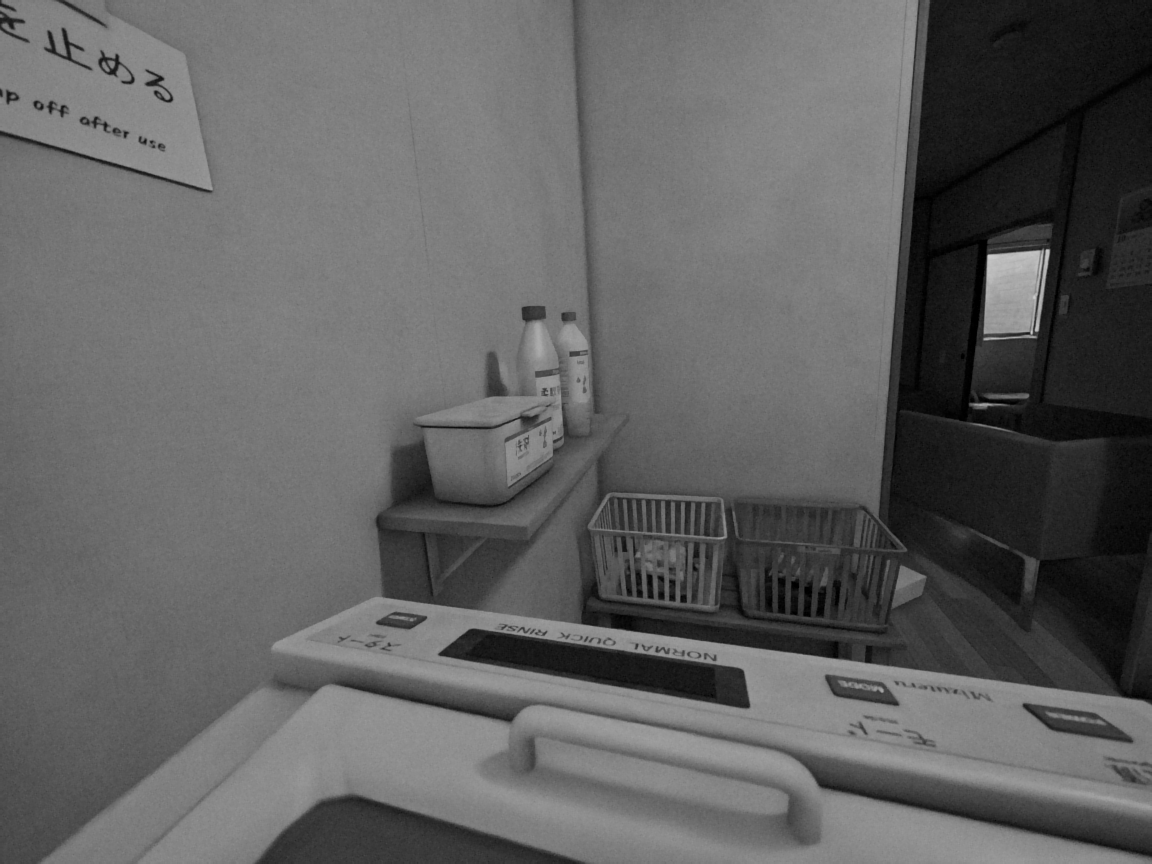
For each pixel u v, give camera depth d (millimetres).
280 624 362
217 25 317
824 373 1204
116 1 263
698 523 1389
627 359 1346
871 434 1203
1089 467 1414
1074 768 174
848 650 1282
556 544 1037
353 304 439
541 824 170
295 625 376
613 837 164
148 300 277
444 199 595
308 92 390
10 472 222
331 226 414
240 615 331
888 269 1116
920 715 207
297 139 380
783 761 160
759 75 1109
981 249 3592
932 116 2607
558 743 204
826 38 1057
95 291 253
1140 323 2259
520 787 185
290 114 373
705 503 1370
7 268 221
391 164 494
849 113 1074
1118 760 179
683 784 182
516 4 828
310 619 390
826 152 1103
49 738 235
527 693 223
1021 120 2729
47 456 234
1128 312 2323
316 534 396
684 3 1122
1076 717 204
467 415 469
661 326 1299
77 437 246
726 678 238
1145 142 2229
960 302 3866
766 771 159
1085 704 218
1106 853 151
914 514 2523
